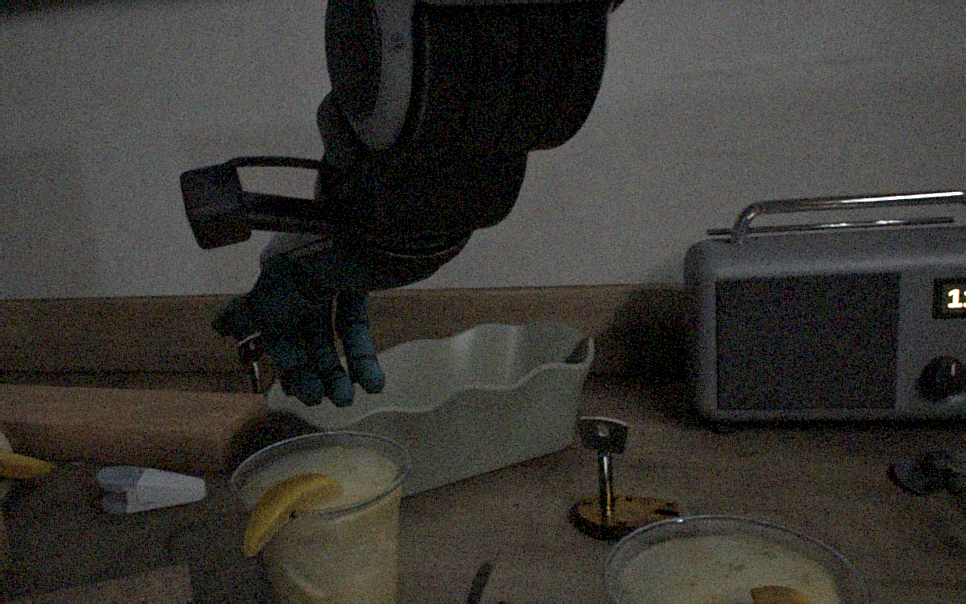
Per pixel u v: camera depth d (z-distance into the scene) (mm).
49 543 687
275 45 947
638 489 678
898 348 696
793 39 815
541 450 743
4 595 621
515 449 730
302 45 939
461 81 251
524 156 318
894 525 597
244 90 969
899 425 739
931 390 699
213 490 747
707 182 866
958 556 557
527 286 932
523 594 531
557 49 258
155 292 1063
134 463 807
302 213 313
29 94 1041
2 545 641
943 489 636
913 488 634
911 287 683
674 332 887
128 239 1055
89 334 1074
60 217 1072
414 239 338
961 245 679
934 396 700
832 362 707
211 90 979
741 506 640
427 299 948
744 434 751
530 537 627
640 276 906
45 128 1047
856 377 706
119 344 1066
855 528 599
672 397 842
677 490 671
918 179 817
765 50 824
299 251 380
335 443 659
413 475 694
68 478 798
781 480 670
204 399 849
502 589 538
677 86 852
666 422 789
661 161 873
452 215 320
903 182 821
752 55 828
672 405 824
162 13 972
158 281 1058
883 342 695
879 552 569
